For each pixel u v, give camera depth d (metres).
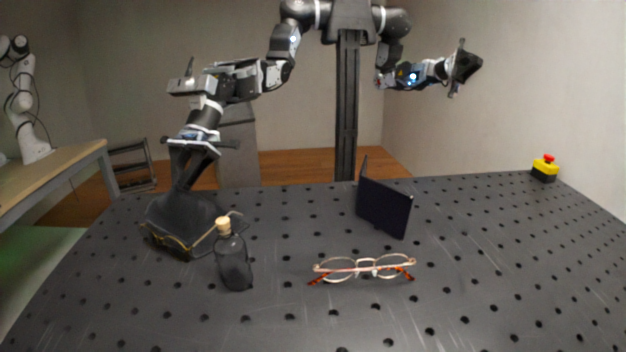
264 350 0.212
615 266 0.218
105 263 0.298
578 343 0.143
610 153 0.492
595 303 0.177
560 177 0.761
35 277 0.711
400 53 0.710
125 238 0.366
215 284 0.292
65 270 0.265
